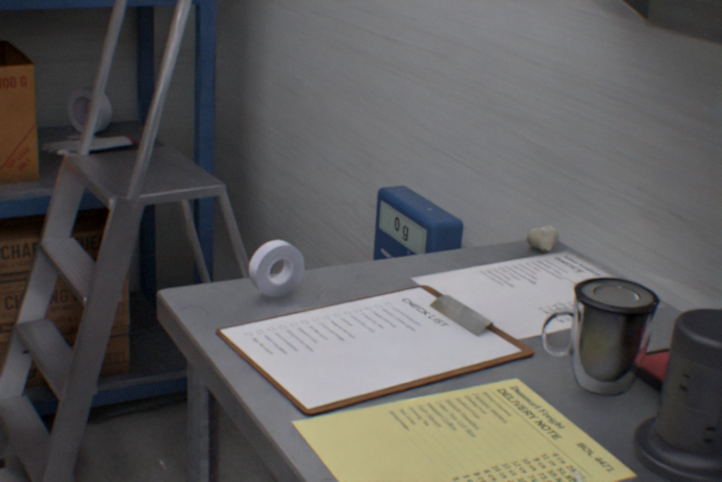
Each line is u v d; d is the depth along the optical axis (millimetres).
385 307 1375
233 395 1158
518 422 1129
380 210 2015
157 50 3047
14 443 2310
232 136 2941
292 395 1150
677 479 1032
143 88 3017
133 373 2787
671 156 1432
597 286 1194
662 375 1221
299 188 2570
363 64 2198
